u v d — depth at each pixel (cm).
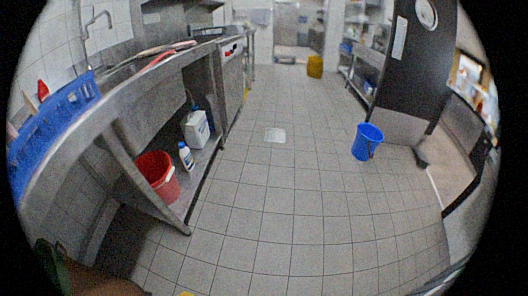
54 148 13.7
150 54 75.3
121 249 65.7
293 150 138.5
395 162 120.5
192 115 104.2
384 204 90.3
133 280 51.8
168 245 76.0
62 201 40.0
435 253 41.2
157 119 62.3
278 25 551.4
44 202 9.1
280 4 541.0
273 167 124.8
